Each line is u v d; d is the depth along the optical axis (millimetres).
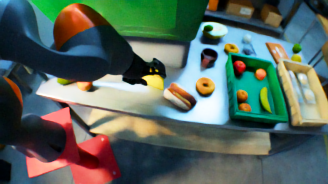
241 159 1392
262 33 2609
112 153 1383
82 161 1028
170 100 735
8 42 202
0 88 363
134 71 439
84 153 1058
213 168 1349
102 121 1378
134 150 1424
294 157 1372
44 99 1667
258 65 858
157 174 1311
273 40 1099
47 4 438
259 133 1358
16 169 1168
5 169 1067
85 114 1600
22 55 225
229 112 717
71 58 257
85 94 758
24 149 593
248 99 764
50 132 649
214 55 905
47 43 780
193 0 395
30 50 224
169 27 541
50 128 661
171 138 1323
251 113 636
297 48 995
